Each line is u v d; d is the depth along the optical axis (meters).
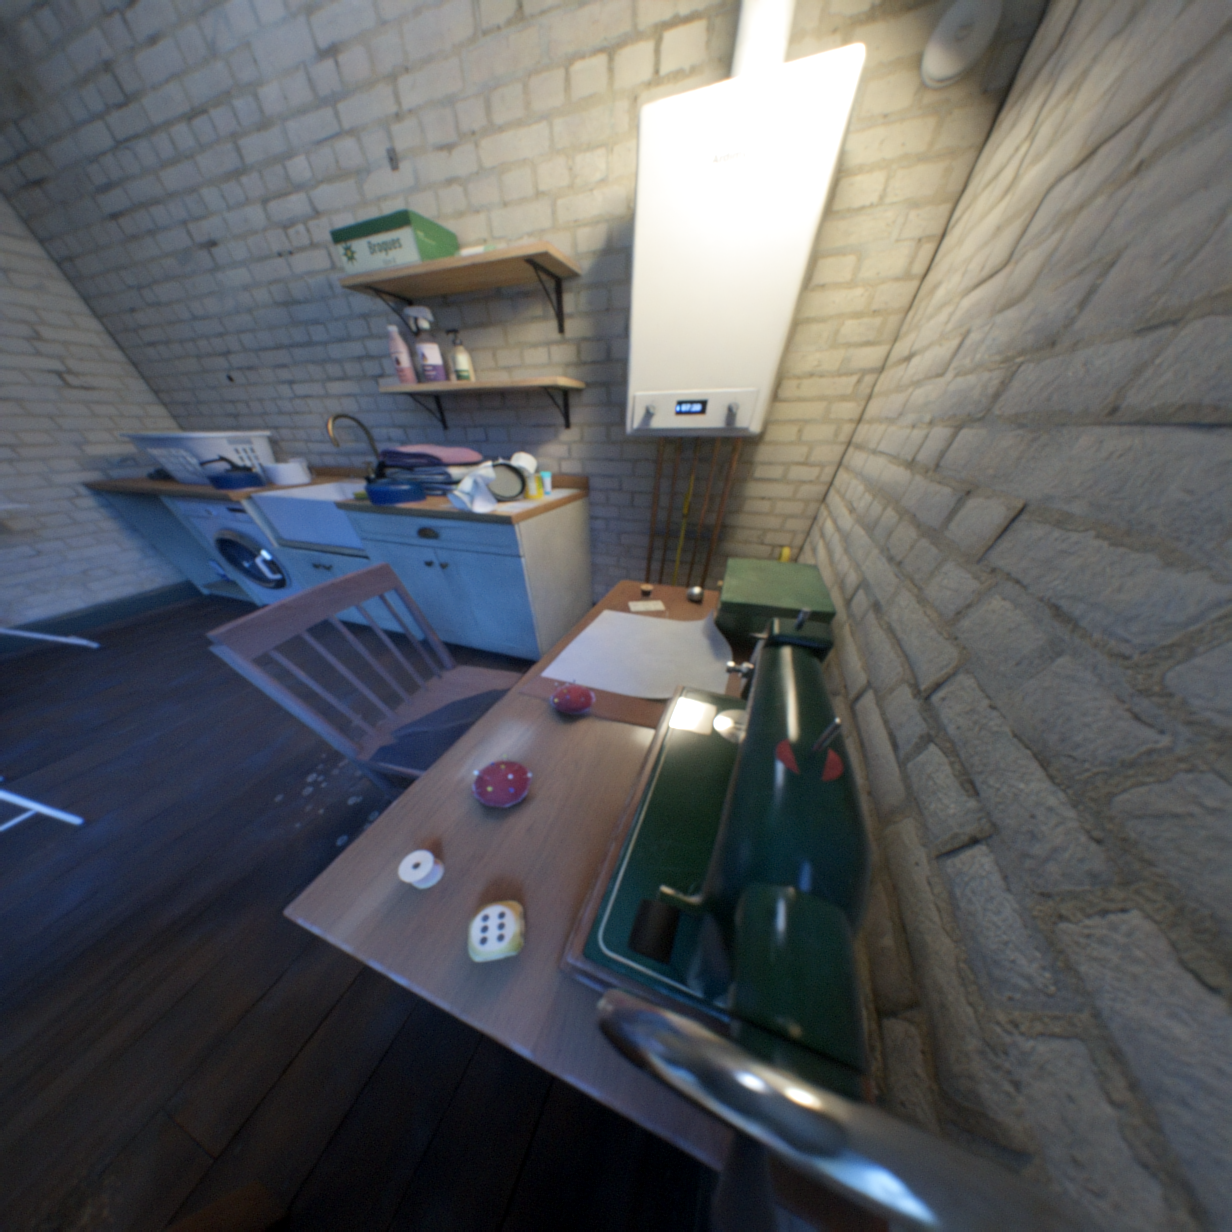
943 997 0.248
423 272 1.073
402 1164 0.564
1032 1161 0.178
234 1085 0.634
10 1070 0.651
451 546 1.333
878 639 0.518
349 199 1.170
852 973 0.131
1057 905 0.201
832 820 0.165
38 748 1.309
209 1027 0.695
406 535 1.384
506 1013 0.272
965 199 0.764
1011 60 0.690
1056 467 0.301
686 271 0.846
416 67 0.939
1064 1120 0.169
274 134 1.122
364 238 1.073
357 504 1.330
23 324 1.671
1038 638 0.267
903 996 0.282
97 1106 0.616
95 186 1.406
